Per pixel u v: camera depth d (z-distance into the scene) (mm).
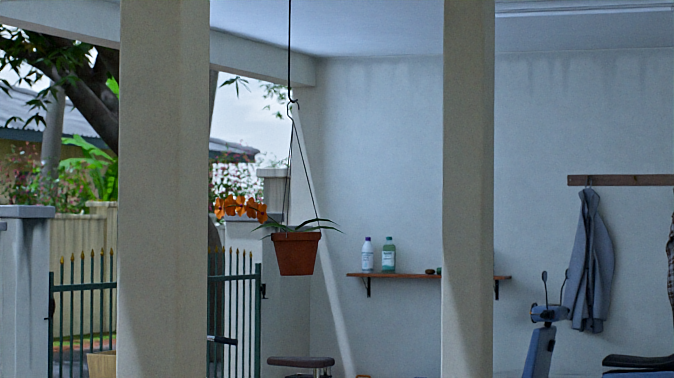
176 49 3729
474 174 6070
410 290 11169
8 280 7775
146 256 3743
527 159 10904
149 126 3749
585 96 10777
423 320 11131
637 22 9364
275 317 10670
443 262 6104
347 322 11324
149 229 3742
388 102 11257
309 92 11464
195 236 3795
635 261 10636
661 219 10583
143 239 3747
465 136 6085
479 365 6046
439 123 11125
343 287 11340
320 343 11390
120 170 3773
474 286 6059
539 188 10871
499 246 10957
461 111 6093
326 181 11403
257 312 10427
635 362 9888
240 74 10580
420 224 11155
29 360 7868
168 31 3737
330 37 10223
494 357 10951
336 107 11390
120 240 3768
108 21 8677
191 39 3776
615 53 10714
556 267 10818
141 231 3749
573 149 10797
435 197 11122
